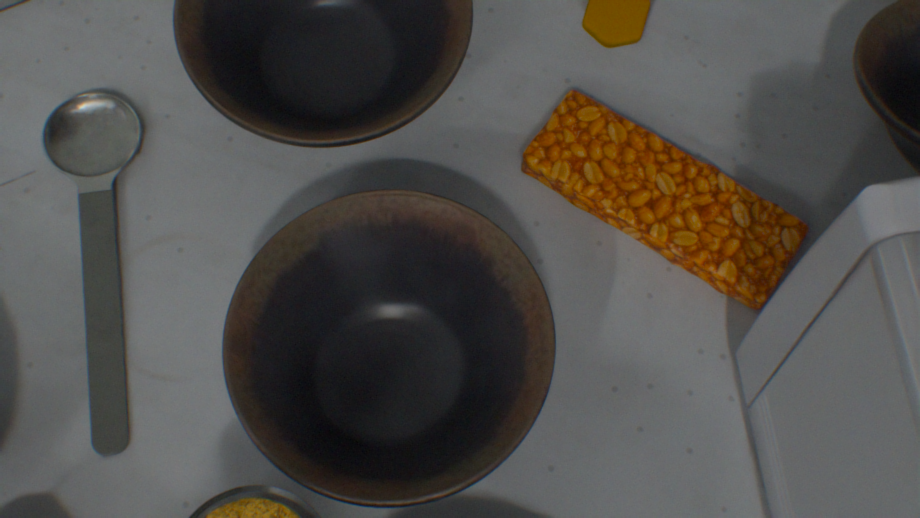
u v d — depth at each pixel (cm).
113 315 55.4
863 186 59.3
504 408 50.4
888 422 38.7
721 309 56.8
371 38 60.1
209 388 54.7
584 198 57.4
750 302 56.0
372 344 54.5
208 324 55.8
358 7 60.4
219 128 59.6
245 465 53.5
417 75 57.0
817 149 60.0
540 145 58.1
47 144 58.3
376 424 53.0
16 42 61.1
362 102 58.7
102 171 58.2
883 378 38.7
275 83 58.9
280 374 51.6
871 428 40.0
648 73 61.4
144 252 57.1
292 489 53.1
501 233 51.9
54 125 58.7
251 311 51.0
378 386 53.9
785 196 59.0
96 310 55.4
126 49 61.1
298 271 52.5
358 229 53.0
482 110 60.3
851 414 41.5
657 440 54.4
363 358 54.3
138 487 53.0
